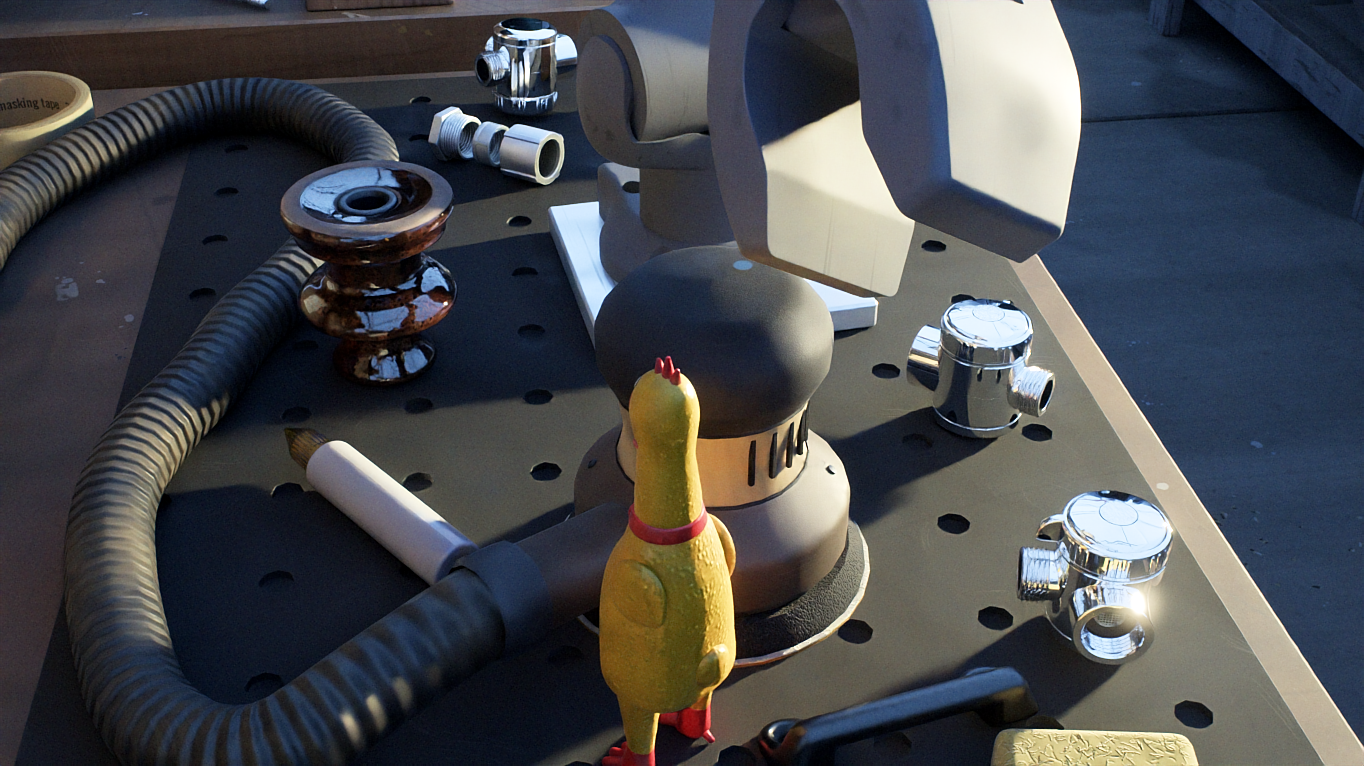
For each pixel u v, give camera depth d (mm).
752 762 539
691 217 754
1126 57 3354
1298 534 2024
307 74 1076
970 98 436
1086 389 722
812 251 483
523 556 538
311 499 655
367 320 691
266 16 1063
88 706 527
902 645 582
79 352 757
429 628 516
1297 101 3161
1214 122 3078
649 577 471
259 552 627
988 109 442
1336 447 2182
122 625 542
